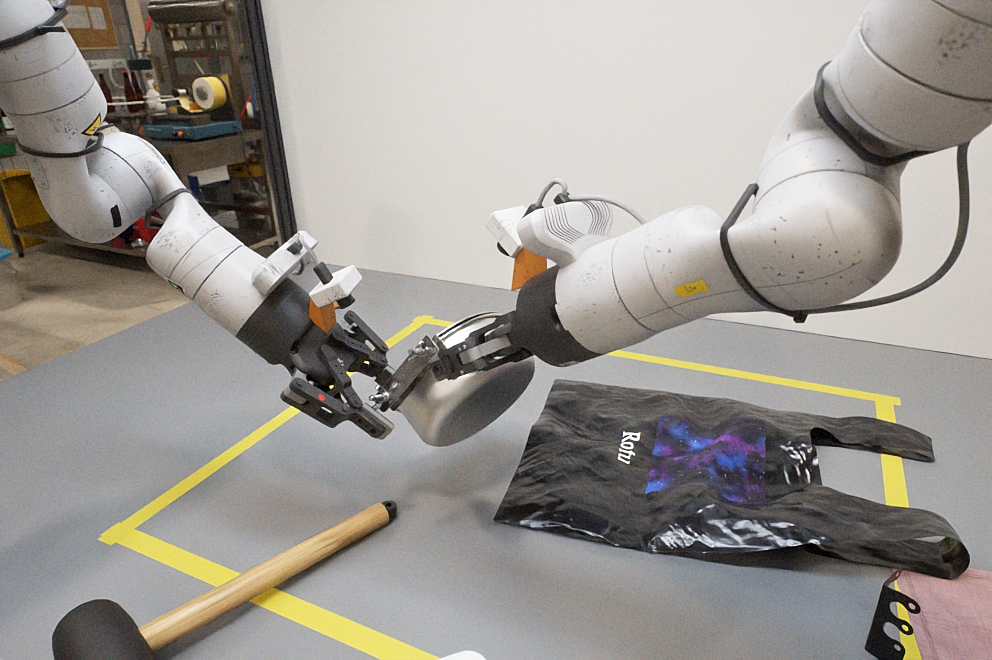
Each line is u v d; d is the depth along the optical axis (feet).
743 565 2.055
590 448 2.544
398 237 4.634
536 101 3.805
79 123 1.650
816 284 1.036
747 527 2.066
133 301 12.091
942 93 0.810
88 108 1.654
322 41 4.291
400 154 4.360
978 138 2.957
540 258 1.620
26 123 1.604
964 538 2.135
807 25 3.079
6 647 1.851
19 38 1.472
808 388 3.060
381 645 1.820
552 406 2.946
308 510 2.360
